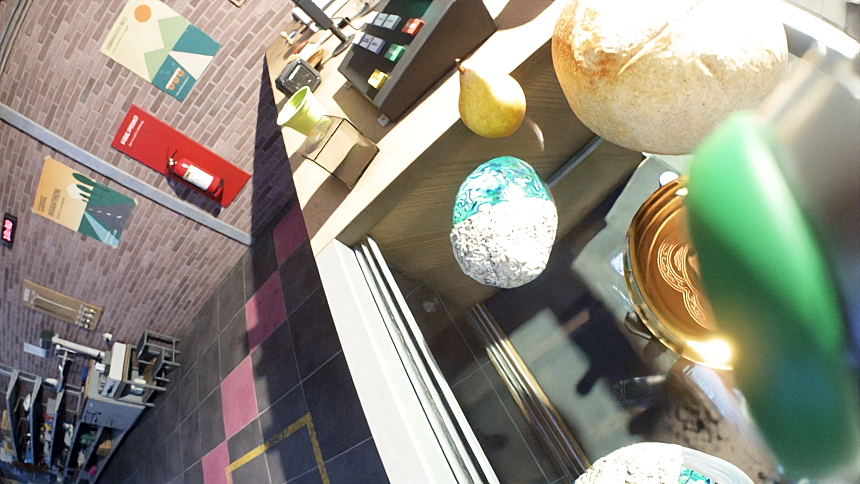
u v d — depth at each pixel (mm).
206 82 1888
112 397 2957
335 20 1054
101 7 1240
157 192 2225
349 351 356
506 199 264
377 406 304
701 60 147
